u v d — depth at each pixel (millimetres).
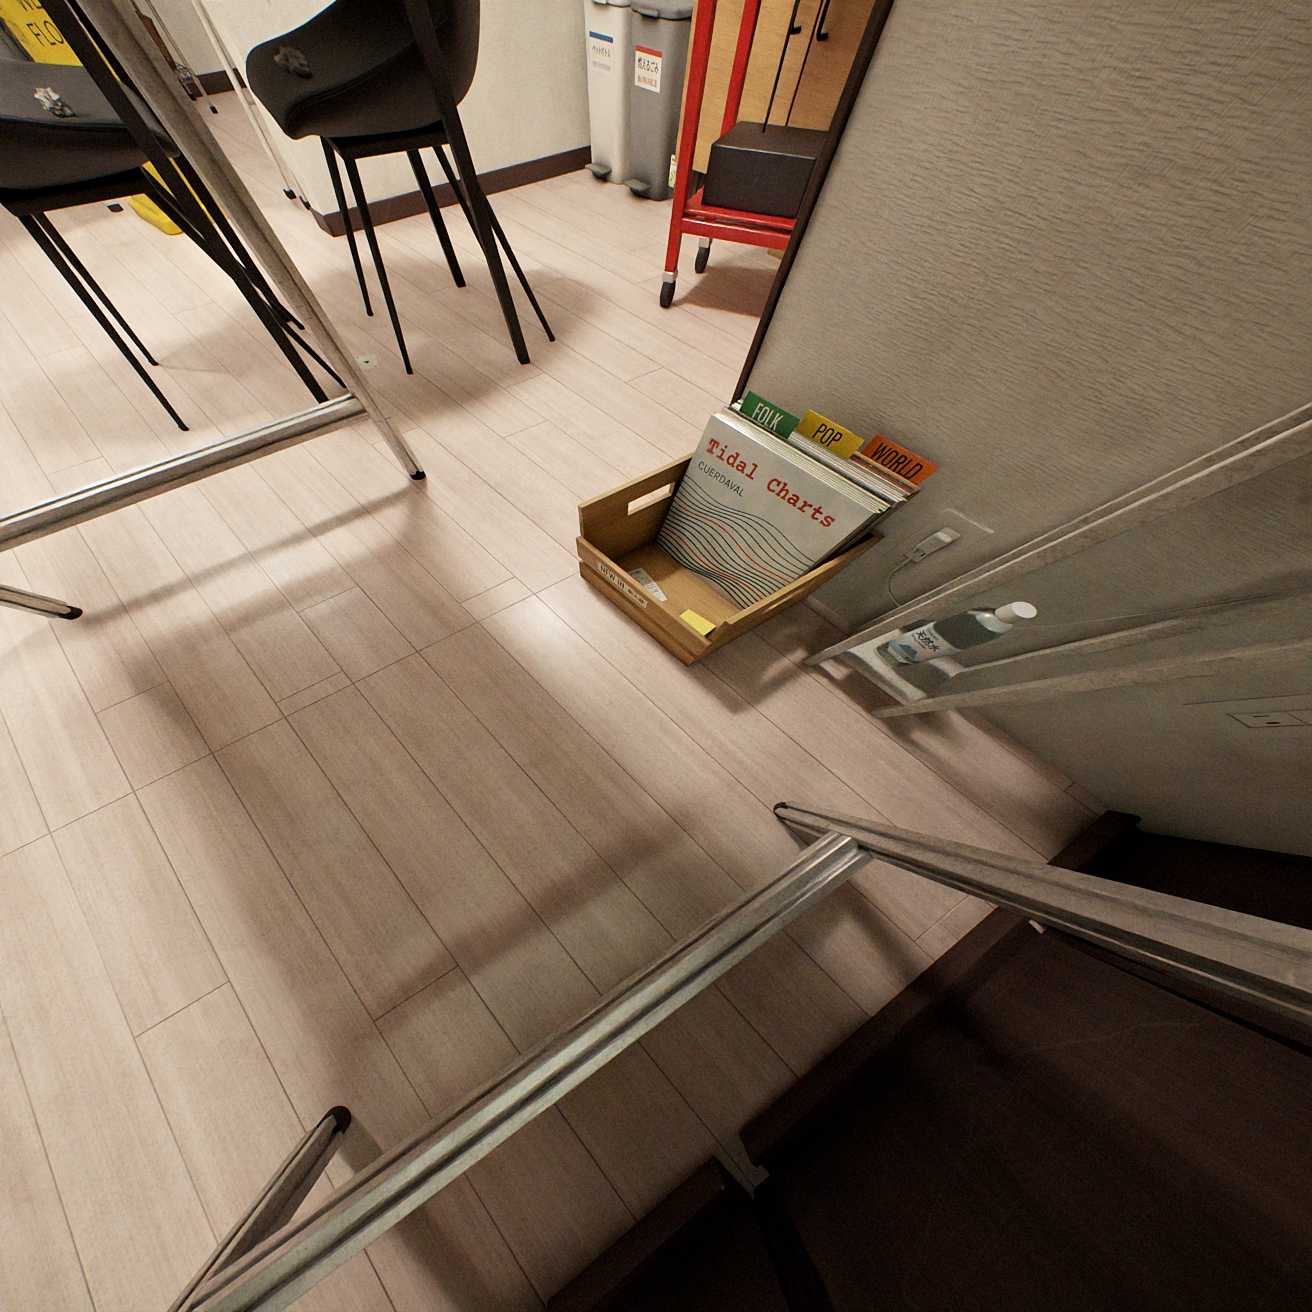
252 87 745
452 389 1043
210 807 645
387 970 559
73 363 1104
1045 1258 328
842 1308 356
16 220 1432
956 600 421
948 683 693
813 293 432
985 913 577
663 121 1247
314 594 802
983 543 488
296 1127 497
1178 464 333
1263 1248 288
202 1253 457
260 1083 514
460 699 713
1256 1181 312
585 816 634
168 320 1179
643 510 691
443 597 796
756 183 908
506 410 1009
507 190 1481
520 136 1383
